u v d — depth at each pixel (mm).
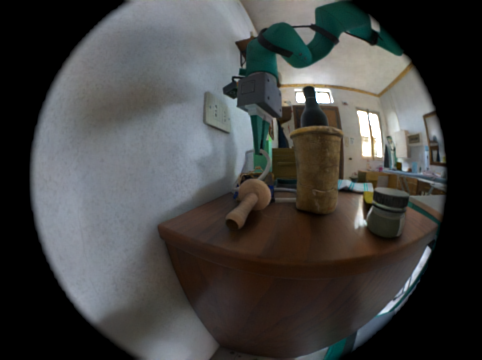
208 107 246
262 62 194
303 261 78
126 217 110
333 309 67
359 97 1629
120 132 100
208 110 247
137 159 127
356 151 1894
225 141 344
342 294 65
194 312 185
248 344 140
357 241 79
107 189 89
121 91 86
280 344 101
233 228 142
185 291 160
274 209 200
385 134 1465
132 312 62
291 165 472
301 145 167
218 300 129
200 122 240
